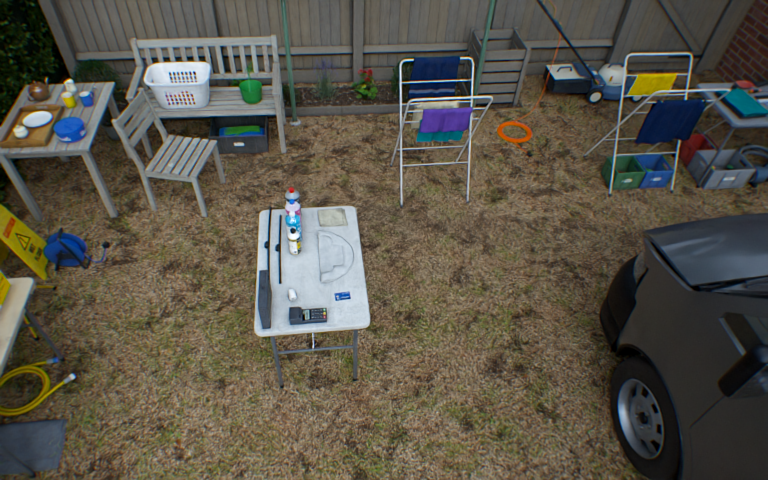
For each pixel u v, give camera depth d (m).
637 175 4.684
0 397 3.306
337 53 5.615
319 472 3.042
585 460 3.150
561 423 3.303
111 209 4.310
